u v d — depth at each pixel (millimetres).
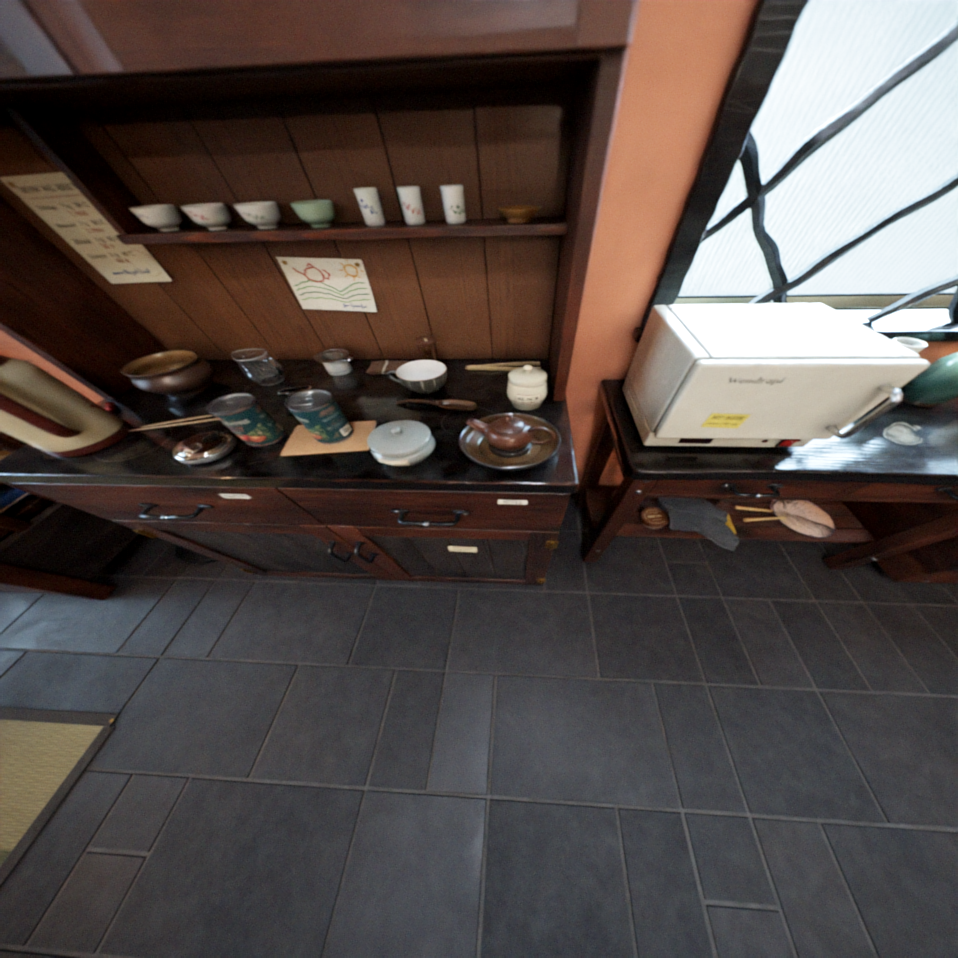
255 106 455
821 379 468
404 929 668
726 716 901
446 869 723
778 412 529
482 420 586
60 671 1027
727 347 488
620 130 476
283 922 678
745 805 782
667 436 594
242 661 1036
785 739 864
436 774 834
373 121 463
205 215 518
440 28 272
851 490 714
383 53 285
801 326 535
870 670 970
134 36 283
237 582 1226
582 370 857
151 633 1102
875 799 783
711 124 467
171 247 619
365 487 538
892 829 747
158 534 807
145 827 781
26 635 1108
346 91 402
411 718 917
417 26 272
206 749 881
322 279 657
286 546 871
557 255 602
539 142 474
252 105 455
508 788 812
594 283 664
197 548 899
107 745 893
